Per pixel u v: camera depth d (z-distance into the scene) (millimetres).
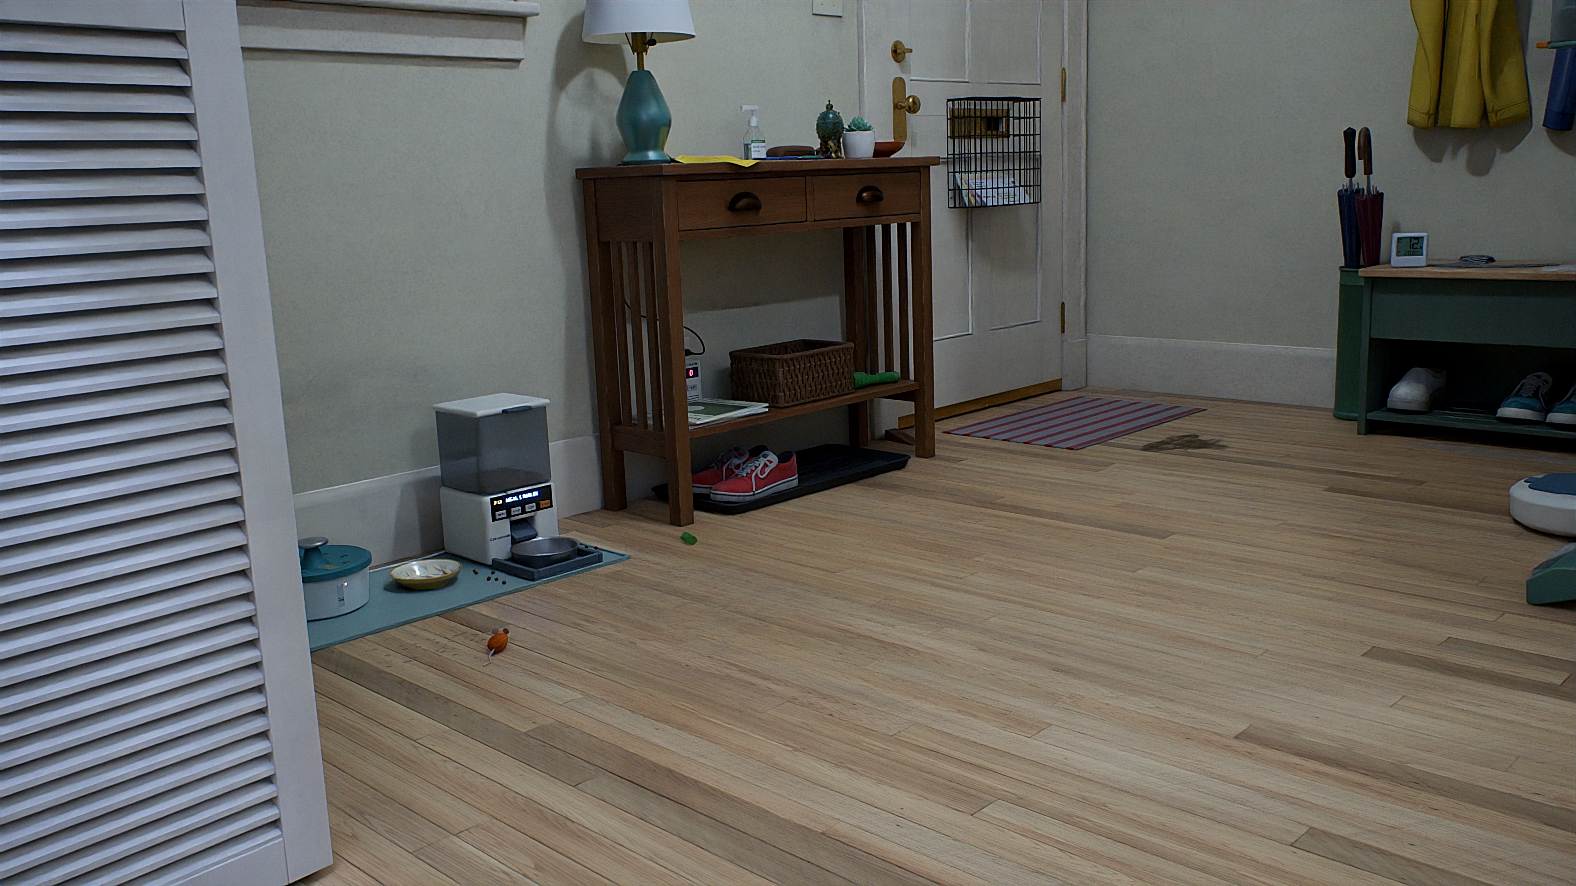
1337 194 3786
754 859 1523
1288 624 2218
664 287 2894
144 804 1363
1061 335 4569
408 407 2815
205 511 1381
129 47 1273
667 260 2877
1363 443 3577
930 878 1467
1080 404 4299
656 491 3234
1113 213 4521
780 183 3099
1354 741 1768
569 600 2496
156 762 1358
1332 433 3722
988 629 2250
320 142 2616
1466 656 2049
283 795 1467
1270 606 2310
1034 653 2130
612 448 3130
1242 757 1733
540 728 1914
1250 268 4216
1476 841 1503
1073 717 1878
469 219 2871
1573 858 1460
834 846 1544
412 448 2832
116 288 1294
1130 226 4484
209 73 1329
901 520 2975
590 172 2984
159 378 1323
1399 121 3835
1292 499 3024
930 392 3583
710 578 2600
